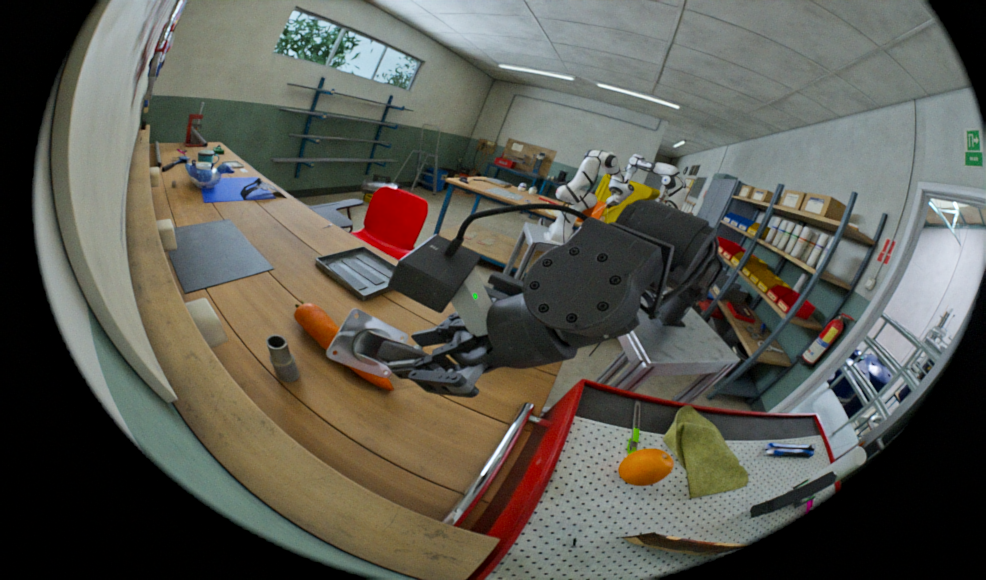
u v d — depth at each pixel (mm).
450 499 160
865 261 820
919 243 2978
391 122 3720
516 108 5519
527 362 187
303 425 208
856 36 491
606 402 352
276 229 701
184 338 150
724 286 2052
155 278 186
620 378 491
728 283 2010
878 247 751
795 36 903
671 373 459
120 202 162
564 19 2064
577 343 185
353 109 3018
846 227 888
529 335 185
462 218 3957
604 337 182
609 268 140
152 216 283
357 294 568
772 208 1798
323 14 1922
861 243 930
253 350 294
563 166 5374
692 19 1356
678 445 238
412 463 214
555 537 77
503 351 188
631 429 288
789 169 2208
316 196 3054
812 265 1112
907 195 555
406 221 1691
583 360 1603
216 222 571
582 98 5076
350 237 837
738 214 2796
